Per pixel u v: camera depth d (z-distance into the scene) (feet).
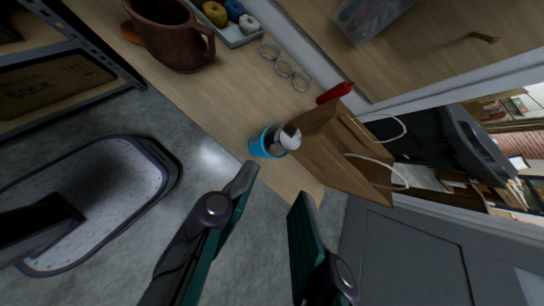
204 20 1.434
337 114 1.100
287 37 1.882
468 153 2.940
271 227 3.100
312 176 1.404
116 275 1.880
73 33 1.599
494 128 11.624
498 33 0.835
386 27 1.146
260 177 1.151
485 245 2.070
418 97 1.417
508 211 10.128
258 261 2.739
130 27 1.038
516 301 1.619
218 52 1.446
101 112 2.482
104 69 2.235
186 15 0.952
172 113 3.045
